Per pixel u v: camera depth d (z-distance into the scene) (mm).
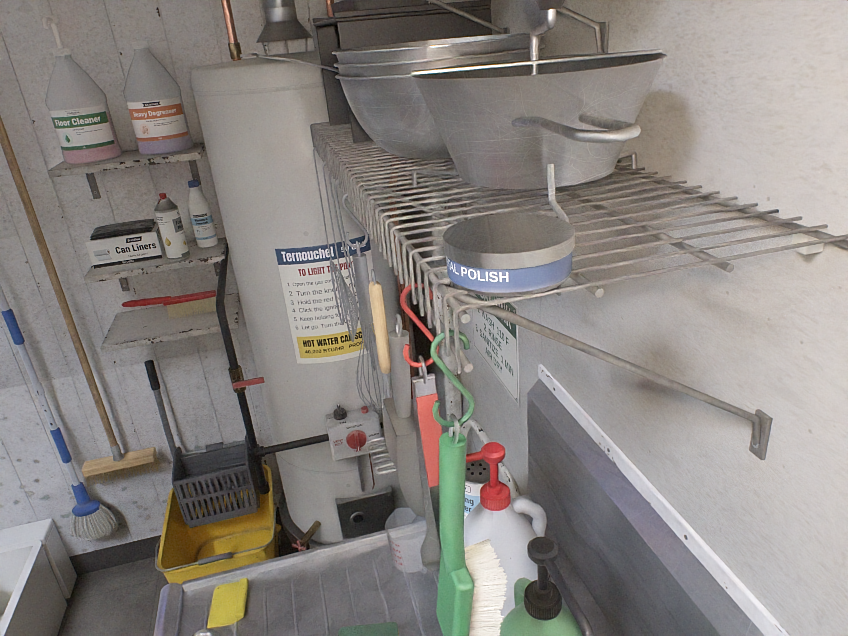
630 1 690
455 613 538
